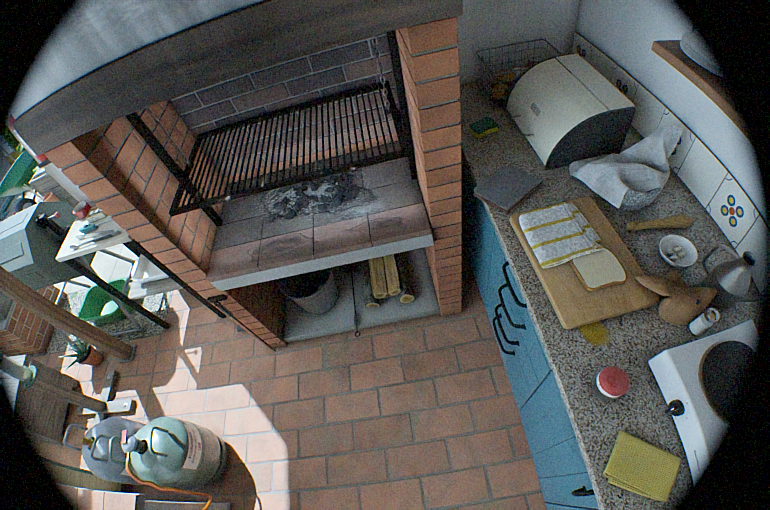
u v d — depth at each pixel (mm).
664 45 654
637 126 1086
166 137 1202
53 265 1668
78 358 1962
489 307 1544
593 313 763
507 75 1275
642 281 752
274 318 1826
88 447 1409
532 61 1267
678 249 806
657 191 833
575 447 783
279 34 656
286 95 1304
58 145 763
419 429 1535
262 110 1341
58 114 699
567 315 775
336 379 1752
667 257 811
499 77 1294
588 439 639
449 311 1790
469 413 1531
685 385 584
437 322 1822
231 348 1985
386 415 1604
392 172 1412
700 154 838
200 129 1368
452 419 1532
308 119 1399
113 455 1308
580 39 1264
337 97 1301
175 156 1241
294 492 1477
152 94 712
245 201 1503
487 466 1392
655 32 871
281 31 652
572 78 1044
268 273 1302
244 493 1511
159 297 2342
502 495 1313
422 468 1439
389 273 1883
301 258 1253
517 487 1318
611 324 760
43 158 1314
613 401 667
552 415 929
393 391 1660
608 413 657
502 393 1550
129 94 702
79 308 2463
